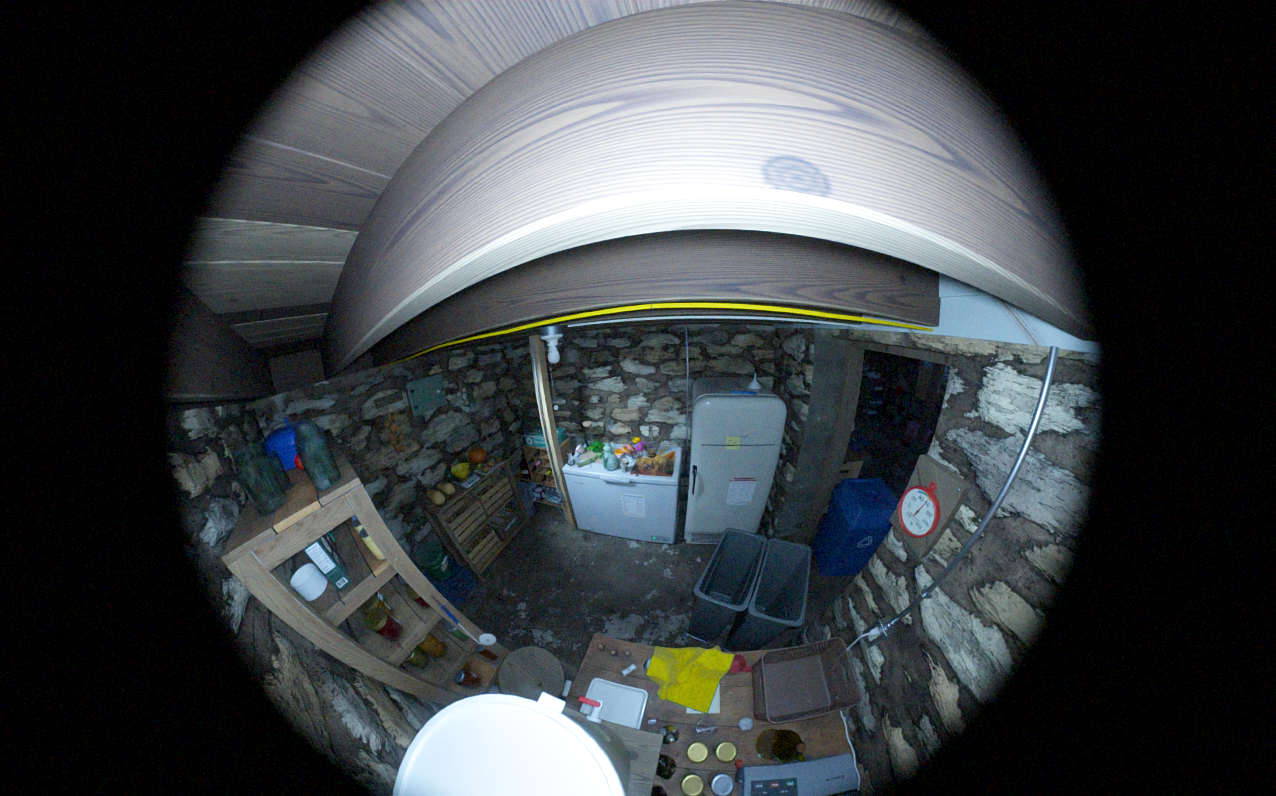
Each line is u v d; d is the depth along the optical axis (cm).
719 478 160.7
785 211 8.1
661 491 180.5
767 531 170.8
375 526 31.3
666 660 49.4
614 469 195.7
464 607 110.8
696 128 6.5
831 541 121.1
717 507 168.3
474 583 135.5
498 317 60.7
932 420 217.1
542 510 254.5
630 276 48.8
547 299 55.3
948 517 17.6
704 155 7.1
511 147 8.7
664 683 39.2
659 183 8.2
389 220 13.5
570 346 244.3
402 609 34.9
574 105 7.0
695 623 90.0
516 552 185.5
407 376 131.0
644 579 161.3
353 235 16.6
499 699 11.2
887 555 37.8
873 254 29.4
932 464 27.1
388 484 107.5
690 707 32.5
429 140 9.2
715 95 5.2
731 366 206.9
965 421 19.1
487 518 169.1
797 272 38.3
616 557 187.8
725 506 166.2
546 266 52.7
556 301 54.9
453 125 8.3
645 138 7.3
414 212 12.2
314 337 44.1
